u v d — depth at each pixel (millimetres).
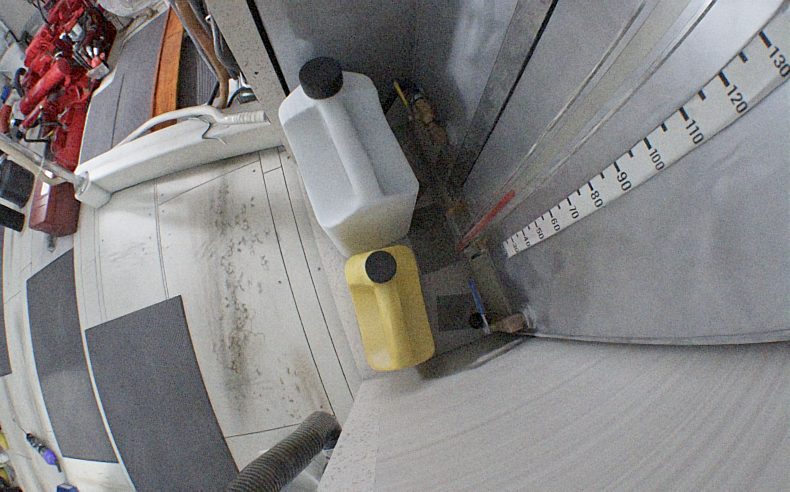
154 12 1088
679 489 60
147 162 759
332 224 459
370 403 448
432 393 396
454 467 183
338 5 387
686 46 101
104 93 975
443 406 328
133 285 780
